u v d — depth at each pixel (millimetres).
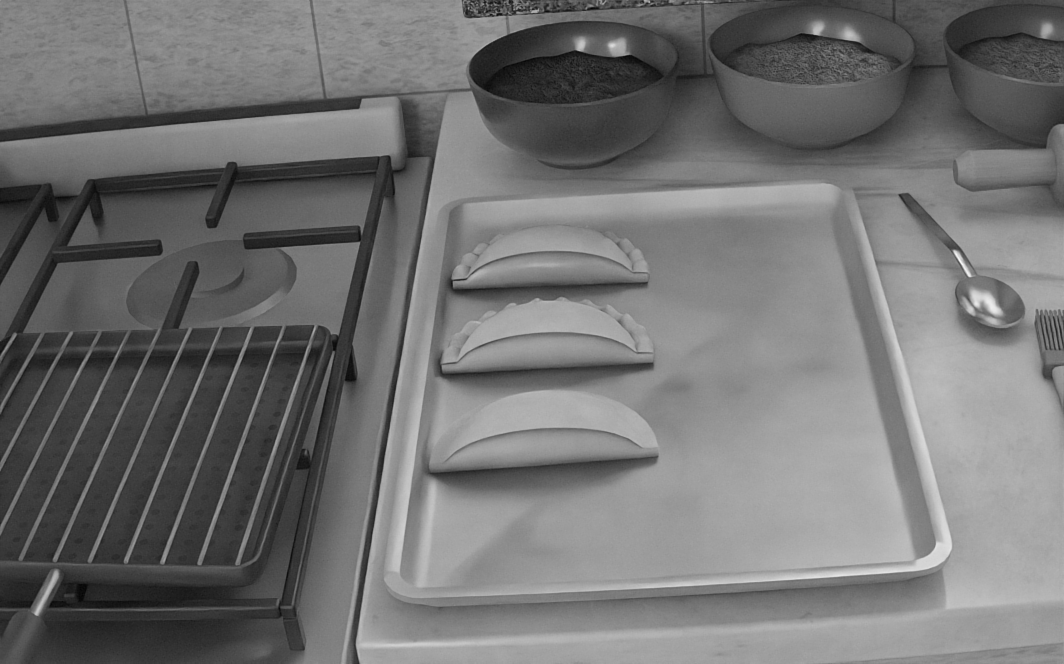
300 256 1153
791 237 1043
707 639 754
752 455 856
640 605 769
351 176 1252
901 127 1169
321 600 845
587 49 1205
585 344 920
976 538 787
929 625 748
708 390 909
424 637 761
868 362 918
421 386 905
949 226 1044
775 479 838
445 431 881
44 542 836
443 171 1162
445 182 1147
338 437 967
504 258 1001
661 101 1112
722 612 760
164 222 1215
